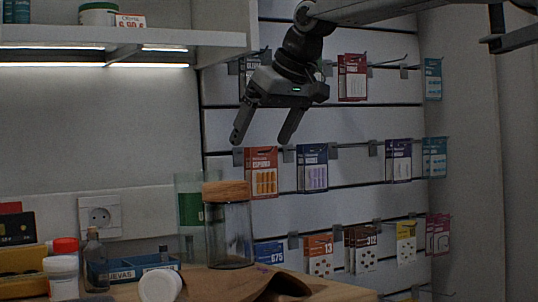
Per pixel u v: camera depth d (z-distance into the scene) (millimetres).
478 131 1458
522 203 1409
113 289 891
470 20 1457
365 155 1486
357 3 811
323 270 1275
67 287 811
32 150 1053
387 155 1422
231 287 837
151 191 1136
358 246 1329
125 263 1007
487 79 1426
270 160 1209
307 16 874
